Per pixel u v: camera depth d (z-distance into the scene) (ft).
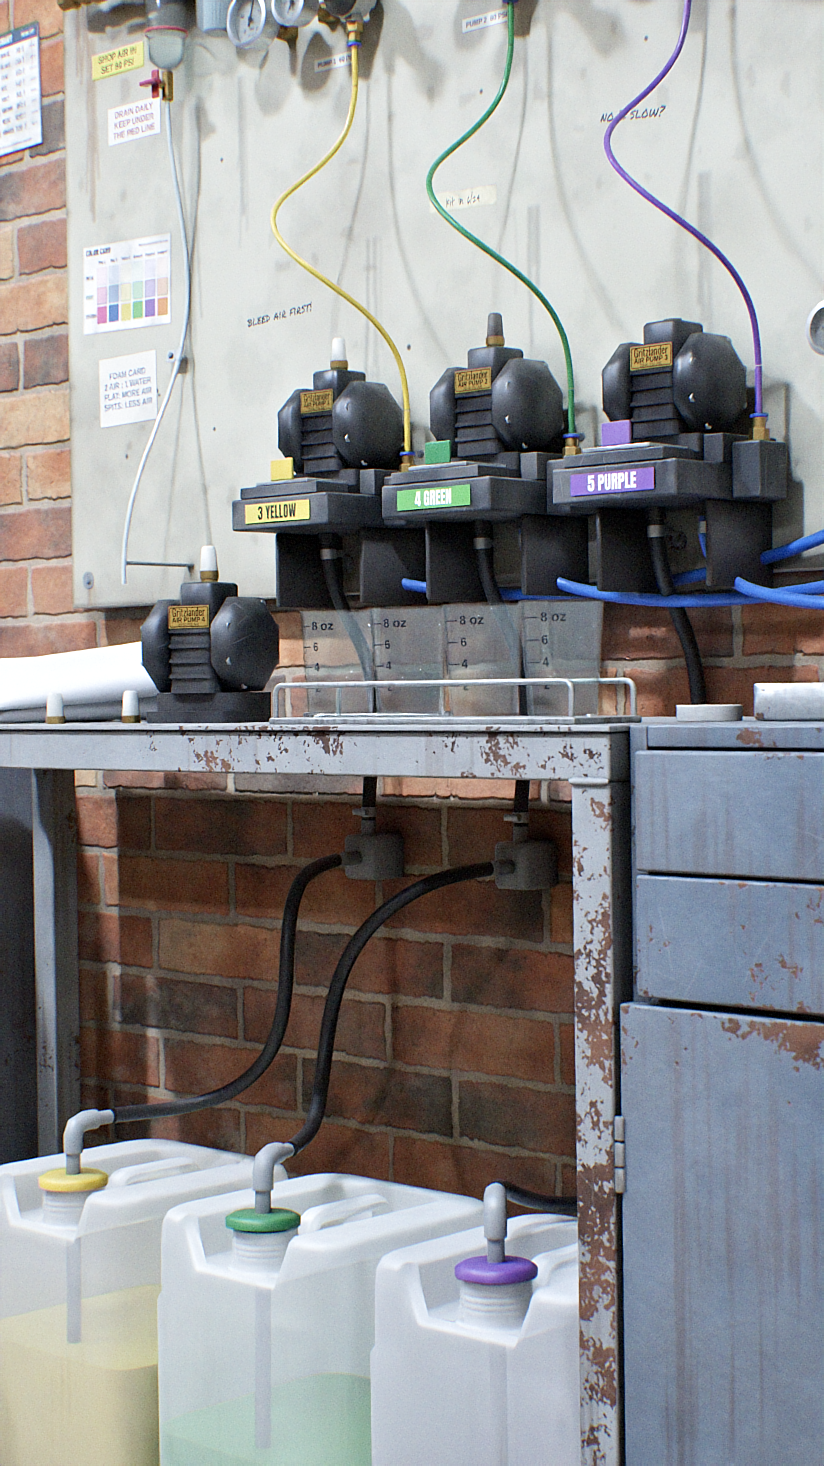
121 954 9.994
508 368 7.811
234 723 7.490
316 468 8.430
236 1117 9.516
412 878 8.806
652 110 7.761
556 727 6.248
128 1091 9.984
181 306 9.403
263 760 7.058
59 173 10.158
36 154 10.265
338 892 9.079
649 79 7.766
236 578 9.217
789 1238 5.789
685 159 7.673
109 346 9.719
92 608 10.073
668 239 7.728
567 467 7.370
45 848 9.724
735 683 7.768
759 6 7.459
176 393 9.436
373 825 8.785
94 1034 10.133
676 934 6.006
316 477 8.464
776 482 7.268
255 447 9.123
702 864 5.945
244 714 7.683
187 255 9.337
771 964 5.807
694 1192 5.986
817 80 7.317
